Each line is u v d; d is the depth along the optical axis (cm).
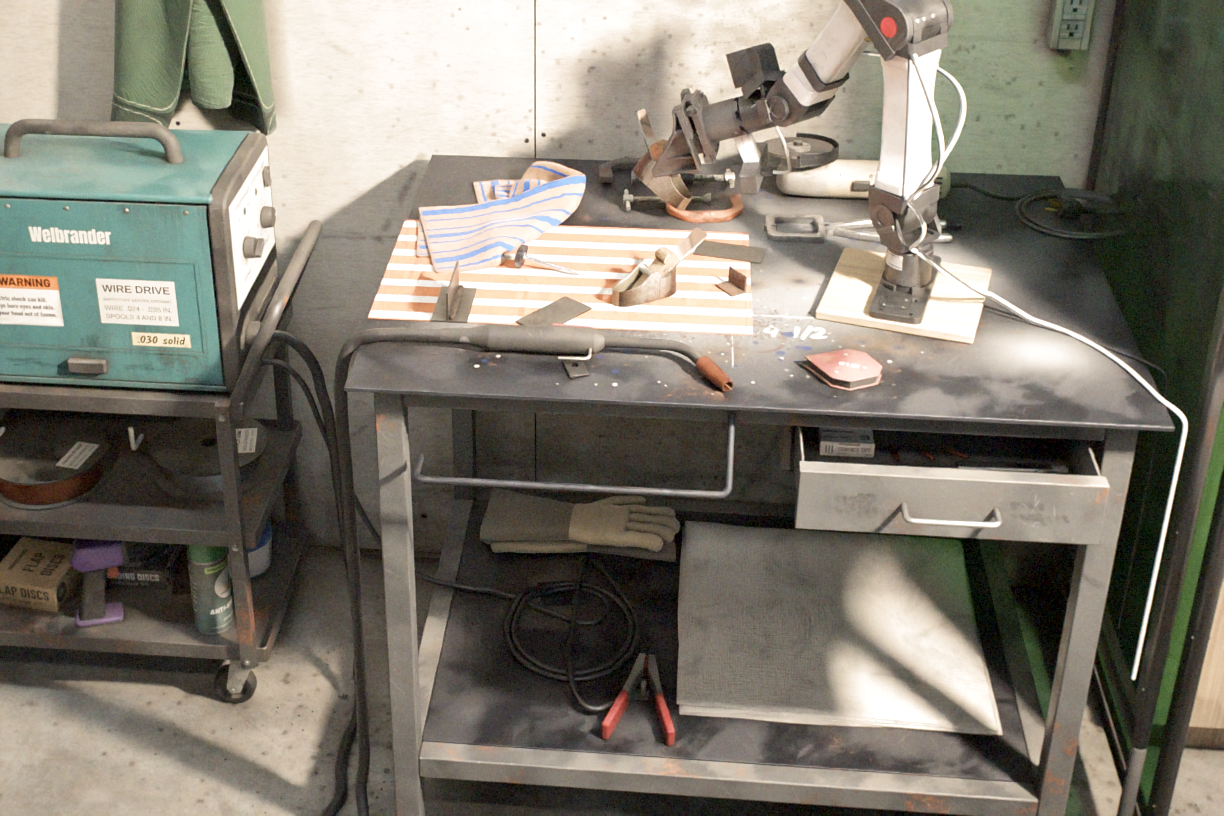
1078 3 254.7
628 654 262.7
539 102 276.5
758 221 255.2
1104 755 272.8
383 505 224.1
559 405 214.1
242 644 273.6
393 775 270.0
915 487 202.8
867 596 275.6
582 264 242.4
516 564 285.2
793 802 240.5
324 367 304.6
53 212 246.6
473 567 284.5
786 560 283.8
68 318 254.7
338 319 299.6
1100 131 266.2
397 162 284.3
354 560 237.7
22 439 283.2
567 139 279.0
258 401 309.5
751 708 251.7
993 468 216.2
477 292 234.9
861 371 212.0
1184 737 226.2
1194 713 265.1
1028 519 203.2
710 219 254.5
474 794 266.1
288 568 297.5
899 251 225.4
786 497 306.8
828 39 226.8
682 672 259.1
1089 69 264.2
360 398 306.8
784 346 220.9
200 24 263.1
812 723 249.7
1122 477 210.1
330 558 321.5
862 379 210.4
